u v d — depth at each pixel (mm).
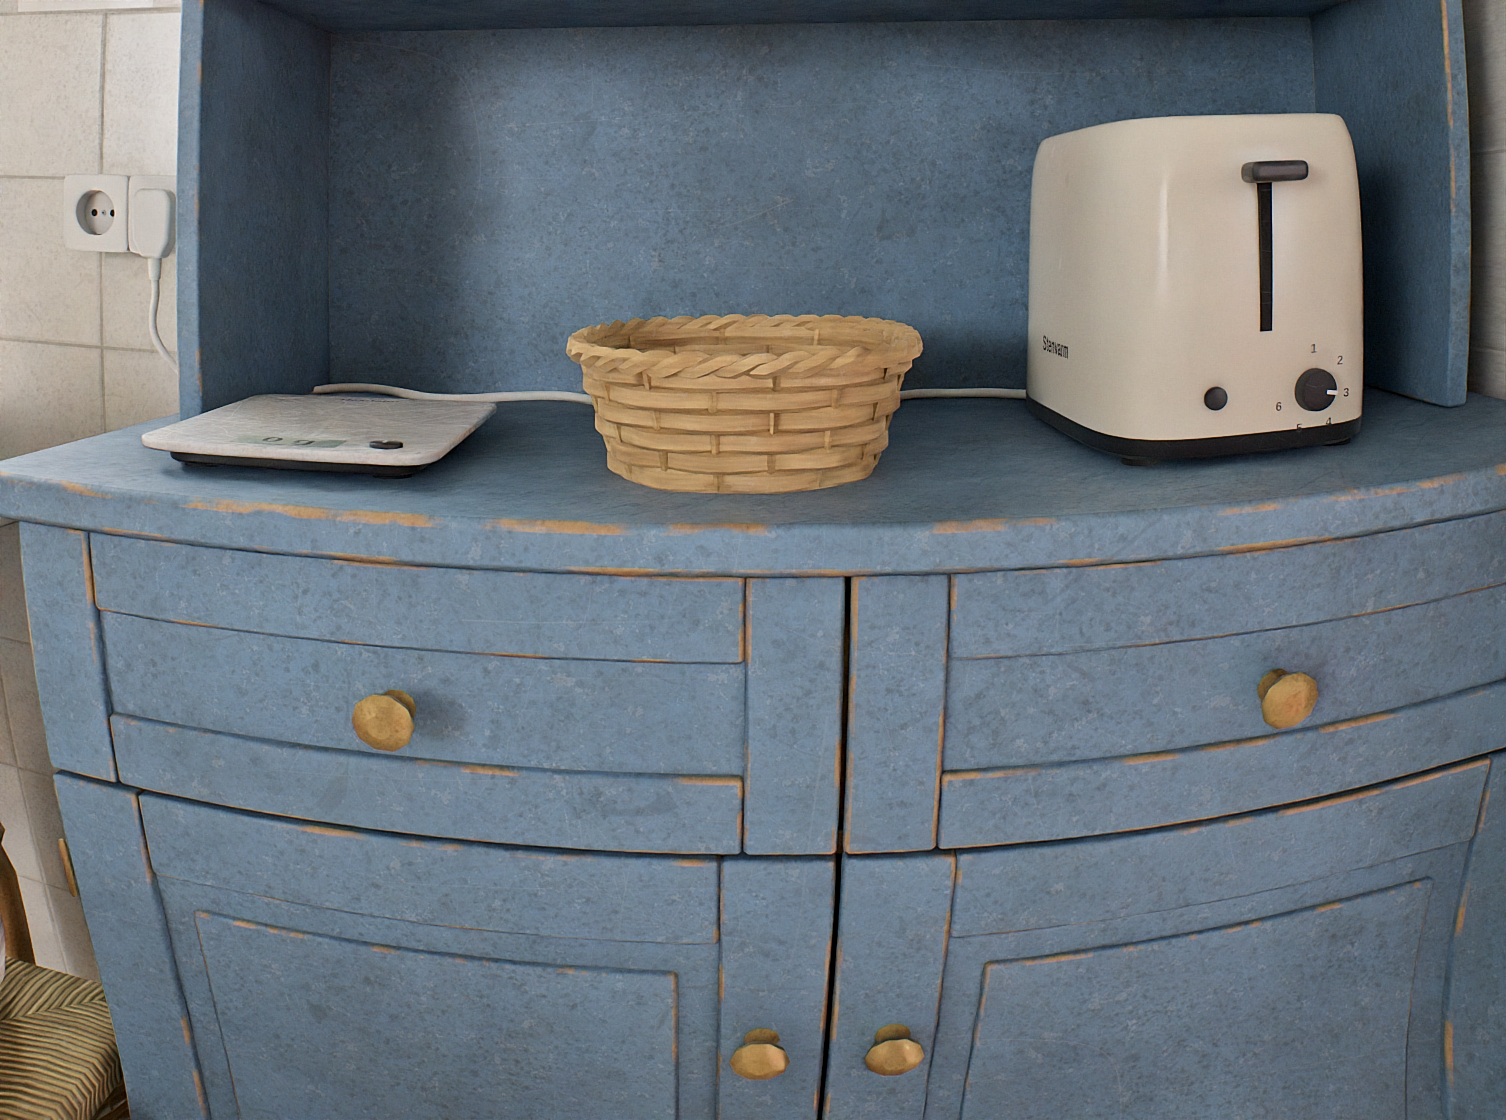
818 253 1048
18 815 1074
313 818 611
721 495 663
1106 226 723
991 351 1027
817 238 1049
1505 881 539
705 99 1069
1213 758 574
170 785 619
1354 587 578
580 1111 576
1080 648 589
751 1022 576
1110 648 589
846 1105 563
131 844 616
